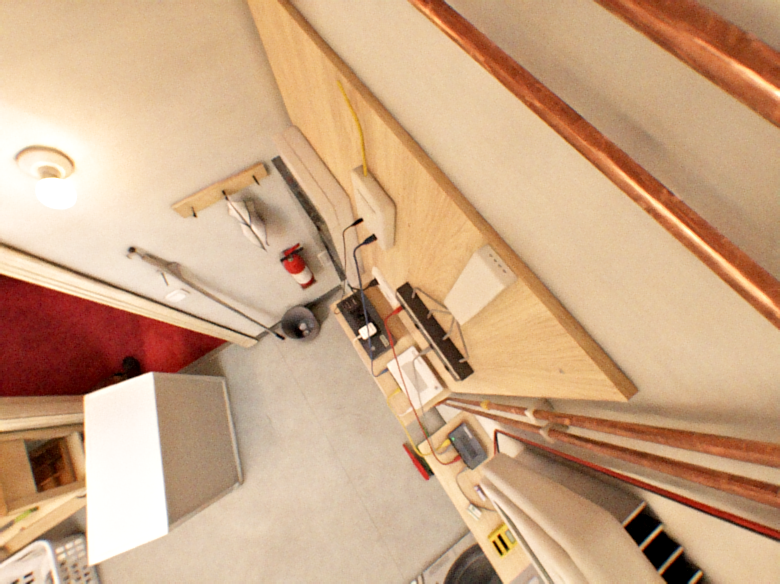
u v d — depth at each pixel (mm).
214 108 860
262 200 1250
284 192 1286
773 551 268
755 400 210
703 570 380
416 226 526
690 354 233
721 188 163
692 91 152
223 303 1595
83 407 1782
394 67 357
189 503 1578
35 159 702
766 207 152
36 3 546
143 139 819
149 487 1432
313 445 2171
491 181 320
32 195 776
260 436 2190
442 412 1995
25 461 1477
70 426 1761
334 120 590
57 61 617
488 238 358
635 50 162
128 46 659
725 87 117
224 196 1061
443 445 1071
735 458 205
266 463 2133
